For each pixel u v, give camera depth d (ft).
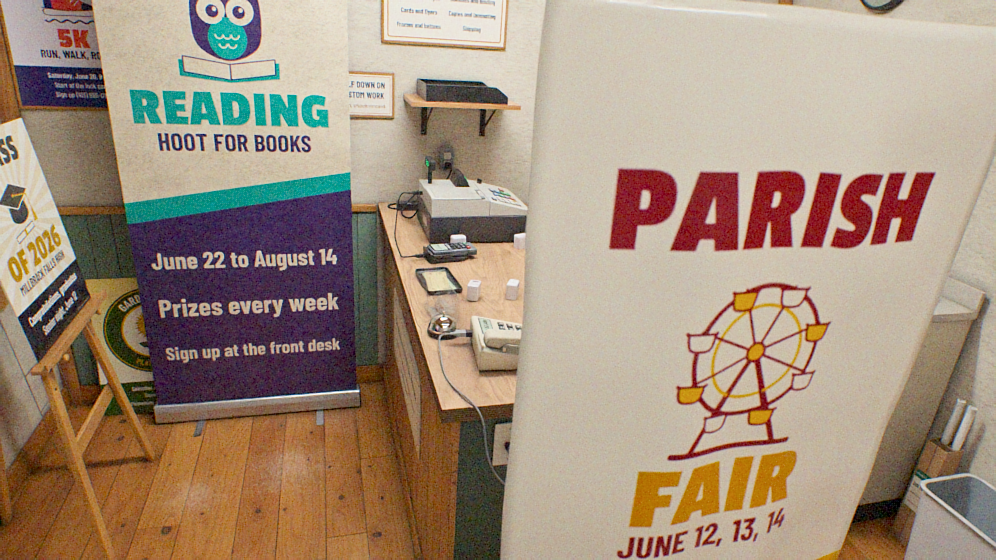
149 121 7.358
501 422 4.579
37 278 5.886
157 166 7.566
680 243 2.194
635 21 1.867
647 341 2.347
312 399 9.230
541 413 2.394
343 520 7.332
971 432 7.053
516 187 9.549
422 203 7.917
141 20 6.953
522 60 8.824
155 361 8.477
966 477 6.817
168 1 6.952
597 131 1.994
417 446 6.333
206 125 7.535
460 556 5.000
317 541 7.011
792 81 2.027
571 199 2.074
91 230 8.202
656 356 2.372
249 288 8.433
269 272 8.421
